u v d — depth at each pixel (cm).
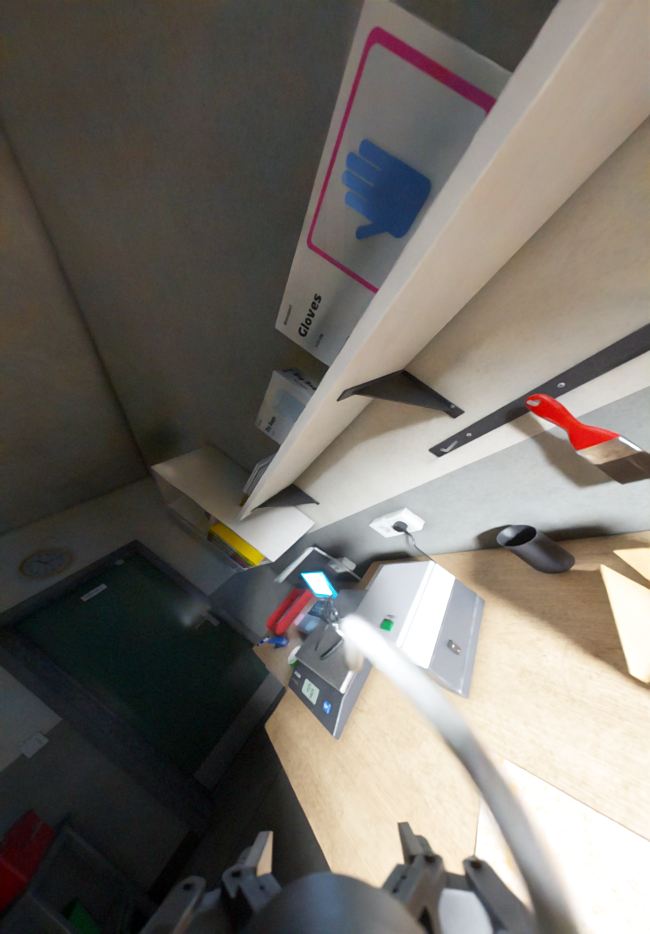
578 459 40.1
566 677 32.3
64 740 135.0
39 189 63.6
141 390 115.4
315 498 95.9
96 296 82.7
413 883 8.7
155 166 44.5
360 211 18.7
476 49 22.6
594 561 42.8
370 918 5.7
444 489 59.0
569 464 41.3
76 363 110.9
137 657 178.0
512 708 33.2
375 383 38.3
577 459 40.2
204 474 103.6
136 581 203.7
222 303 57.0
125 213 54.6
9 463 131.2
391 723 42.1
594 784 24.1
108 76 39.1
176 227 50.3
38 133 52.7
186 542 218.9
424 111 14.3
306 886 6.4
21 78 46.7
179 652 188.4
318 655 63.9
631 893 19.0
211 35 30.5
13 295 80.6
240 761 164.0
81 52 38.9
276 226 40.7
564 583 43.0
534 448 42.5
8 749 127.0
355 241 20.2
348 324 25.1
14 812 118.0
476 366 39.0
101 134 45.8
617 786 23.2
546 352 33.6
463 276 24.2
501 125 11.7
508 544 51.8
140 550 200.6
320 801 39.0
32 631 165.8
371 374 33.3
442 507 63.3
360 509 84.2
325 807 37.8
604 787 23.6
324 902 5.9
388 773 36.2
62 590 174.1
